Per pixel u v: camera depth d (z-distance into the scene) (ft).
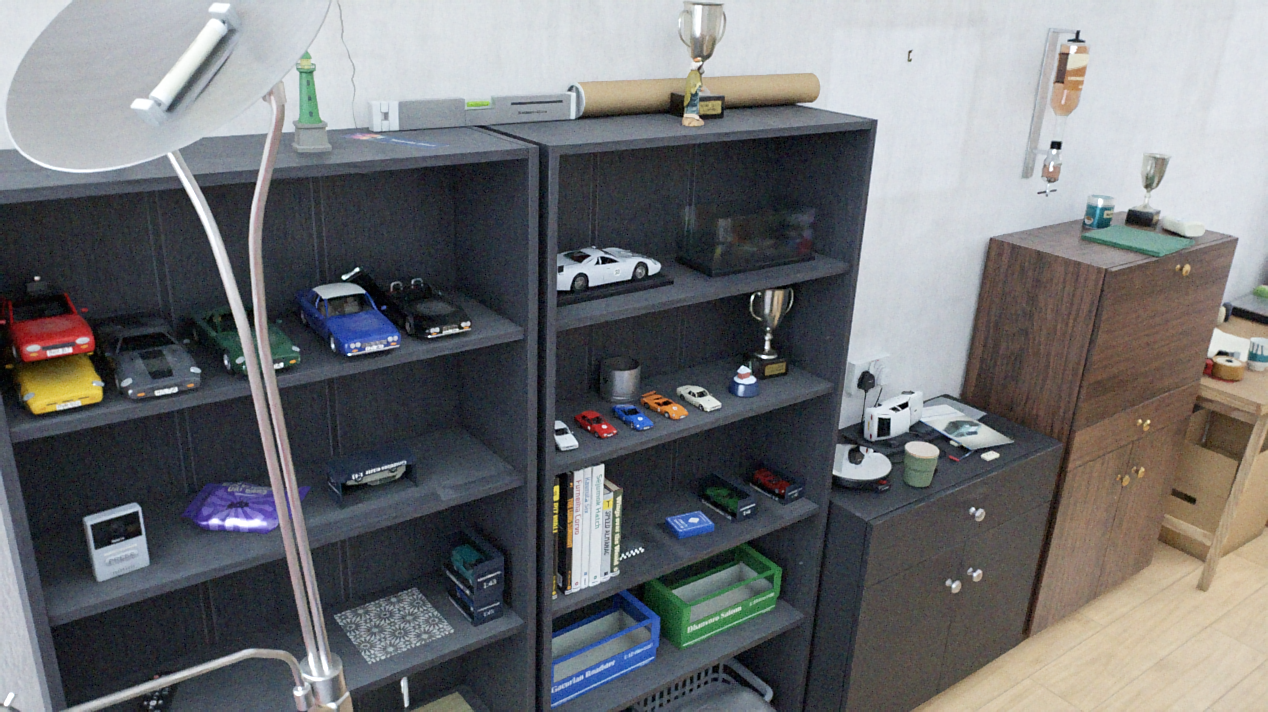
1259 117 12.428
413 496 5.686
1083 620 10.816
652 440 6.525
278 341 4.917
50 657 4.563
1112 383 9.375
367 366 5.107
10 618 5.294
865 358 9.050
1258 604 11.241
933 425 9.239
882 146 8.307
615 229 6.830
